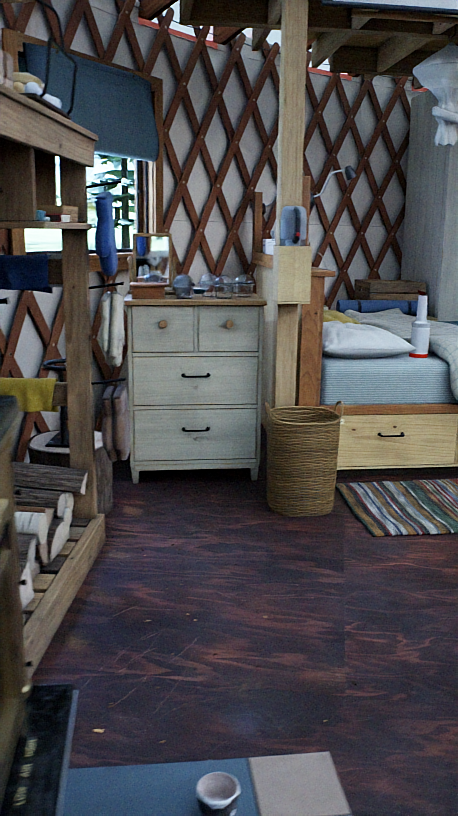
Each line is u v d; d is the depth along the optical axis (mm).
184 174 3971
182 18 3252
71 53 3078
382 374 3288
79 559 2298
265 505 3045
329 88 4699
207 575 2415
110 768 1358
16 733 925
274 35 4282
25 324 3148
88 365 2457
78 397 2486
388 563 2519
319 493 2907
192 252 4128
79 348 2444
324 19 3349
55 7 3073
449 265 4618
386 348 3315
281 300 2872
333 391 3283
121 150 3437
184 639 2030
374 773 1522
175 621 2125
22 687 979
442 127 3317
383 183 5139
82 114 3166
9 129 1579
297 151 2875
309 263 2849
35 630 1865
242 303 3117
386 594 2300
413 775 1516
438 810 1419
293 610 2197
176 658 1938
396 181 5245
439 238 4634
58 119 1902
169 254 3347
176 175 3936
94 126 3240
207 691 1798
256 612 2183
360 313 4476
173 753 1577
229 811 1214
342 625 2114
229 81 4178
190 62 3864
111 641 2013
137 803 1273
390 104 5021
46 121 1833
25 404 2519
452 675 1872
